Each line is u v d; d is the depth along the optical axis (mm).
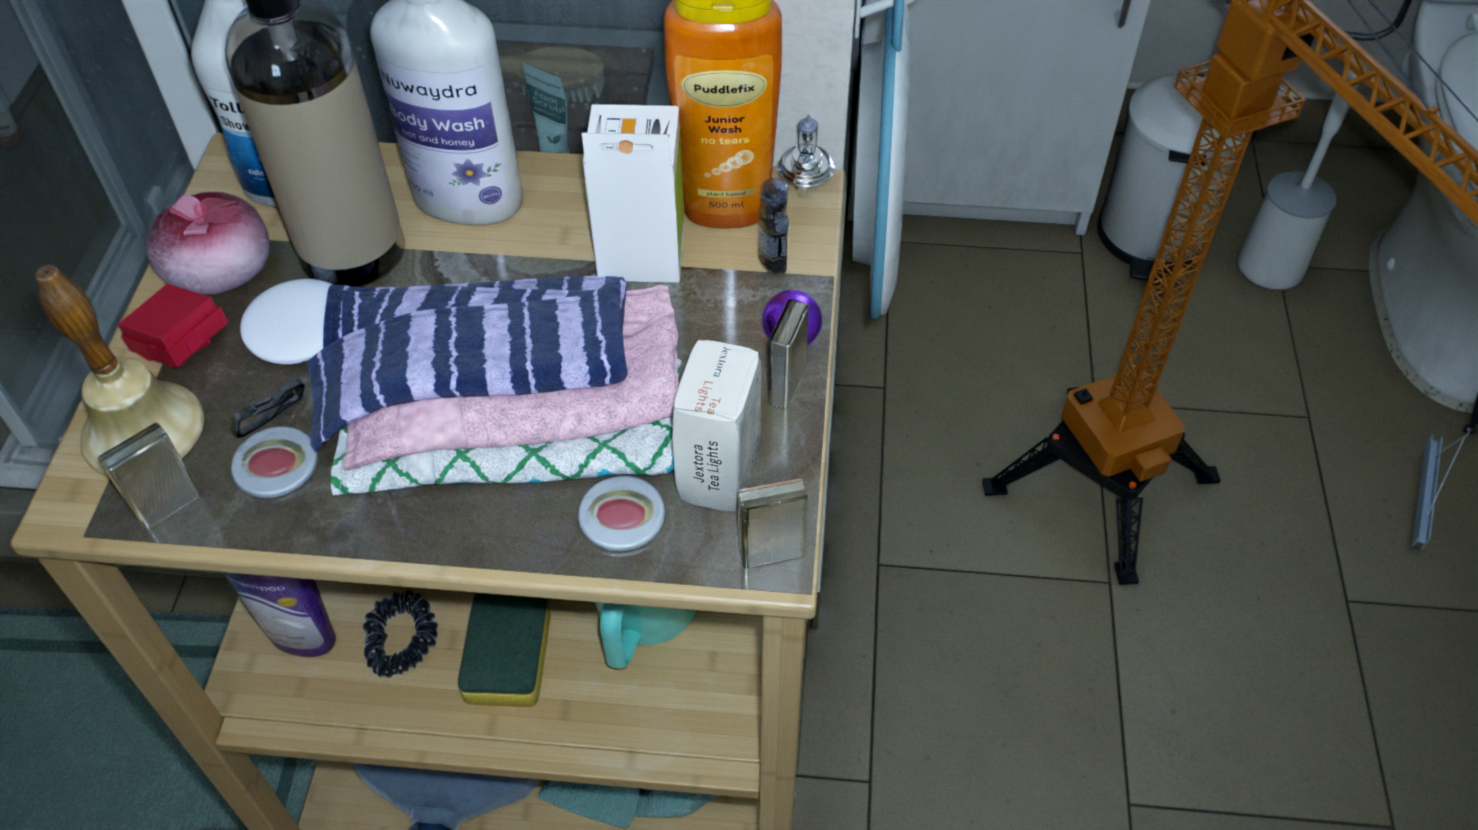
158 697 1070
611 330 923
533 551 880
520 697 1144
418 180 1039
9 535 1769
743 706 1160
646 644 1190
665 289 1005
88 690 1691
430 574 871
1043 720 1666
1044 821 1588
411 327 946
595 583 866
